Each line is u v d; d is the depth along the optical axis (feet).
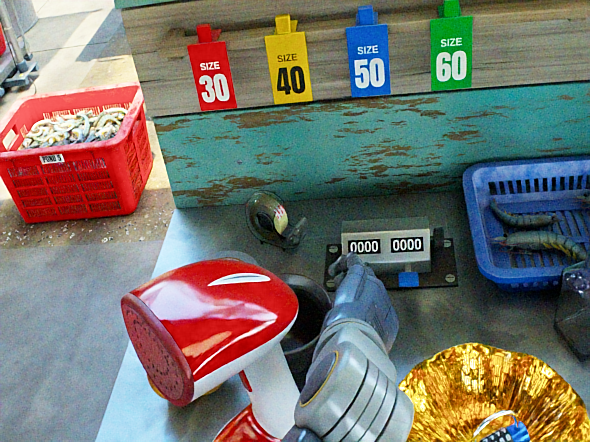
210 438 2.435
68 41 13.081
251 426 2.165
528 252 2.875
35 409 6.308
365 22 2.607
